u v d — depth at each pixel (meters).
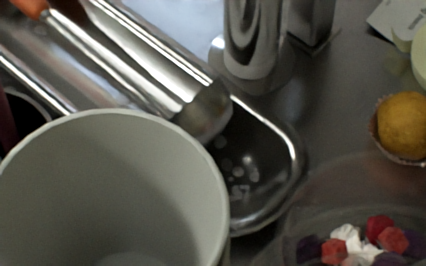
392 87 0.639
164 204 0.403
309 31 0.640
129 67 0.649
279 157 0.596
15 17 0.673
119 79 0.621
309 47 0.654
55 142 0.371
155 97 0.636
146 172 0.391
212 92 0.563
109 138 0.378
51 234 0.401
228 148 0.614
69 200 0.399
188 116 0.556
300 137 0.595
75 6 0.669
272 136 0.600
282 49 0.653
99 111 0.367
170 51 0.632
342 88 0.639
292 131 0.598
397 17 0.667
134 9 0.678
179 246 0.416
